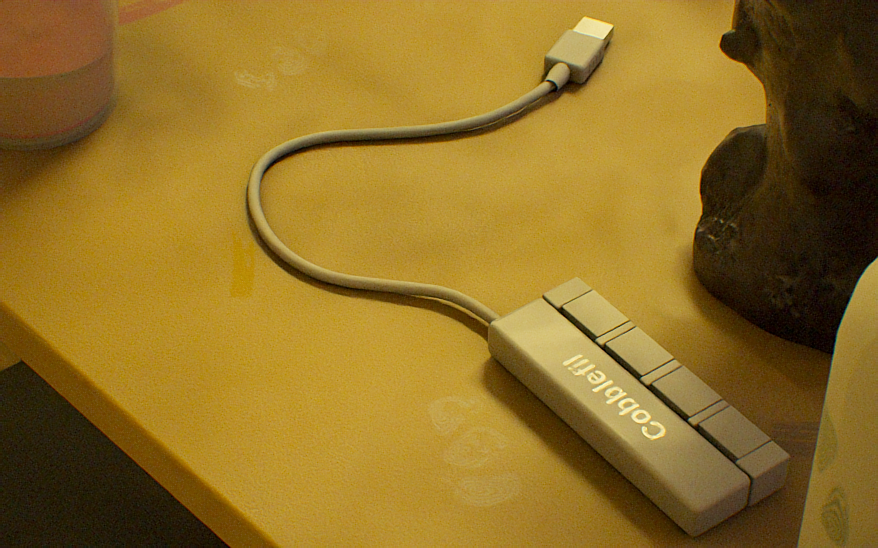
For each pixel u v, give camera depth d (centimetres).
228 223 69.6
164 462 62.3
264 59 76.5
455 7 79.1
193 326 65.9
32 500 117.8
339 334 65.7
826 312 64.3
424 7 79.0
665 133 73.5
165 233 69.2
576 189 71.1
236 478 61.1
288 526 59.8
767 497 60.8
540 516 60.2
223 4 79.0
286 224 69.6
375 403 63.5
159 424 62.7
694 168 72.1
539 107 74.5
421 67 76.2
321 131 73.3
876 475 43.9
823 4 57.8
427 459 61.8
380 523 59.9
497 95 75.0
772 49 60.8
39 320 66.0
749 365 64.9
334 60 76.5
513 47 77.2
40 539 115.6
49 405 123.3
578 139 73.2
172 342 65.3
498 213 70.2
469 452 62.0
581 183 71.4
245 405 63.3
